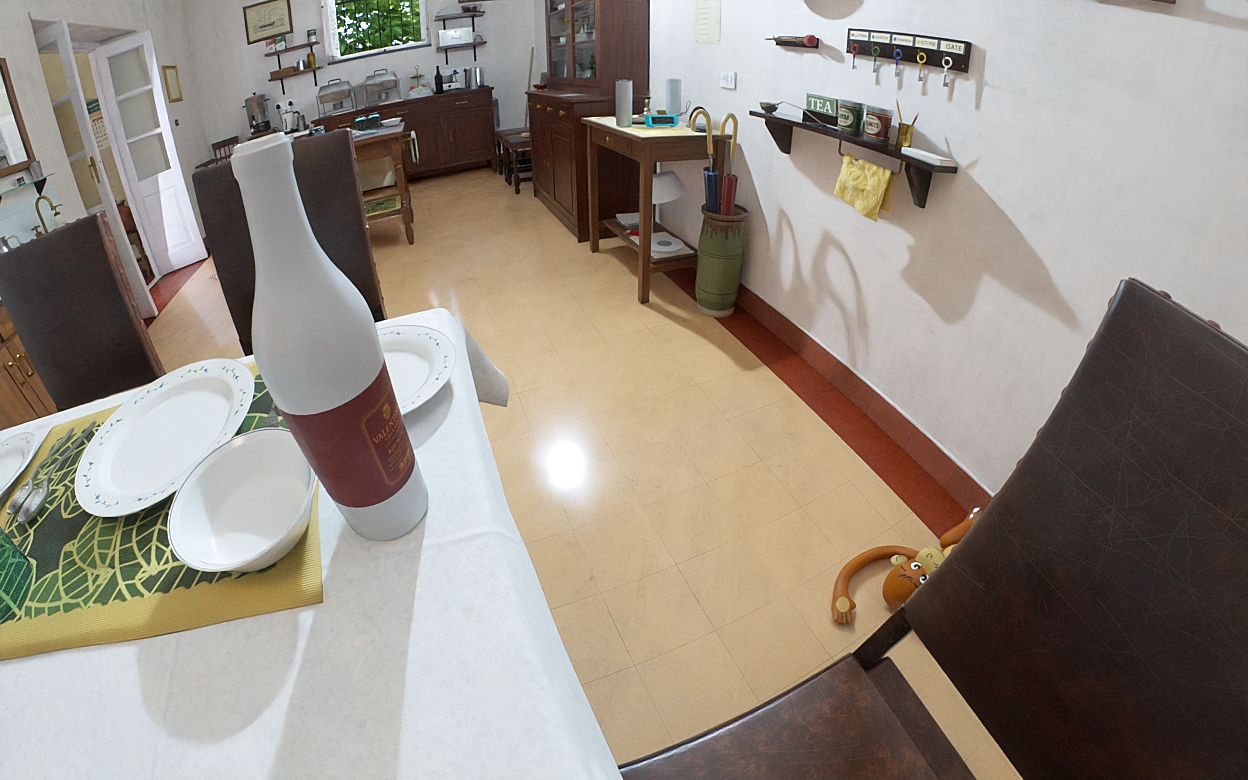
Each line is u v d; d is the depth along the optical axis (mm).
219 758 156
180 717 167
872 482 1270
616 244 2770
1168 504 163
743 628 939
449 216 3342
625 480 1330
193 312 2274
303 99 3639
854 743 382
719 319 2057
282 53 3290
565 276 2418
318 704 203
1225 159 355
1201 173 407
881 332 1400
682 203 2446
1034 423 899
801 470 1334
